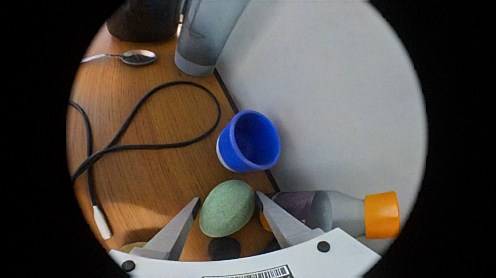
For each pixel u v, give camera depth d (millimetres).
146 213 106
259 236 169
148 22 134
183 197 137
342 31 96
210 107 209
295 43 141
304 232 65
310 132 171
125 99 131
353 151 132
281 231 70
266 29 161
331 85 130
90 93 100
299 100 168
